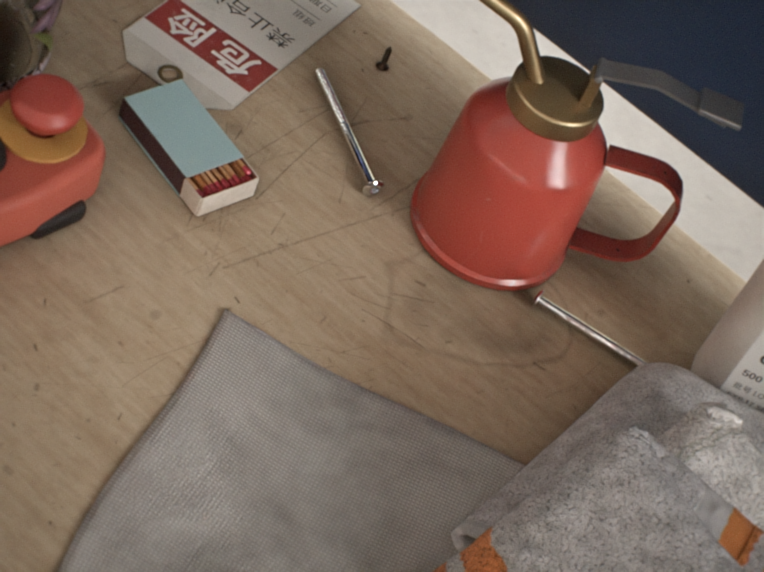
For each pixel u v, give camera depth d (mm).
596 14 966
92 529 752
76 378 800
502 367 878
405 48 1003
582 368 893
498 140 855
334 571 776
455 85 995
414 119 969
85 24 940
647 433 763
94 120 900
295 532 782
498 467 837
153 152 889
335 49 985
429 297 892
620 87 981
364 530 794
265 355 838
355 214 912
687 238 974
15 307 814
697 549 729
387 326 872
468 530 792
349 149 940
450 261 902
